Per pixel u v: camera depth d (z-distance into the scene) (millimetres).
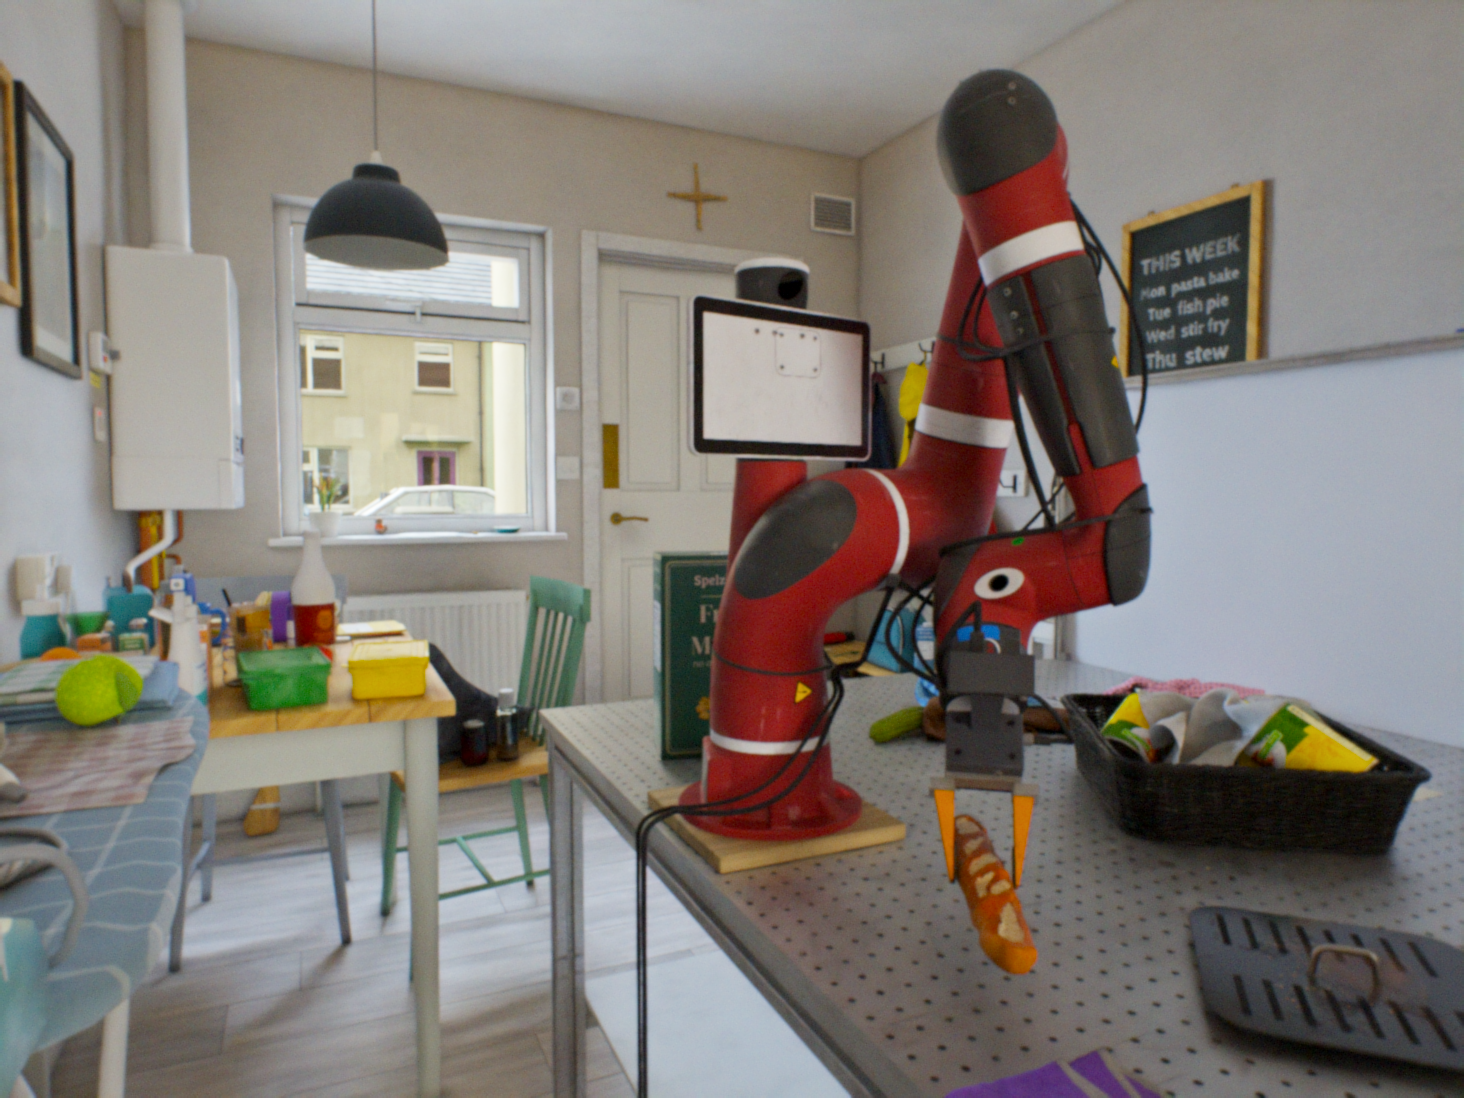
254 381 3017
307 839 2896
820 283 3910
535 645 3474
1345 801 938
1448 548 1343
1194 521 1738
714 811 954
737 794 979
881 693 1706
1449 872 900
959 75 3158
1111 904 834
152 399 2510
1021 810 760
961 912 818
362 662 1573
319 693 1543
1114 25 2701
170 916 561
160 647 2098
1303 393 1538
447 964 2134
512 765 2192
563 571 3504
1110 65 2719
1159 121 2570
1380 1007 639
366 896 2490
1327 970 689
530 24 2813
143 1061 1759
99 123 2444
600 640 3581
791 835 939
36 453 1810
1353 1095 567
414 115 3179
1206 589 1719
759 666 952
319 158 3060
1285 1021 623
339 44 2935
